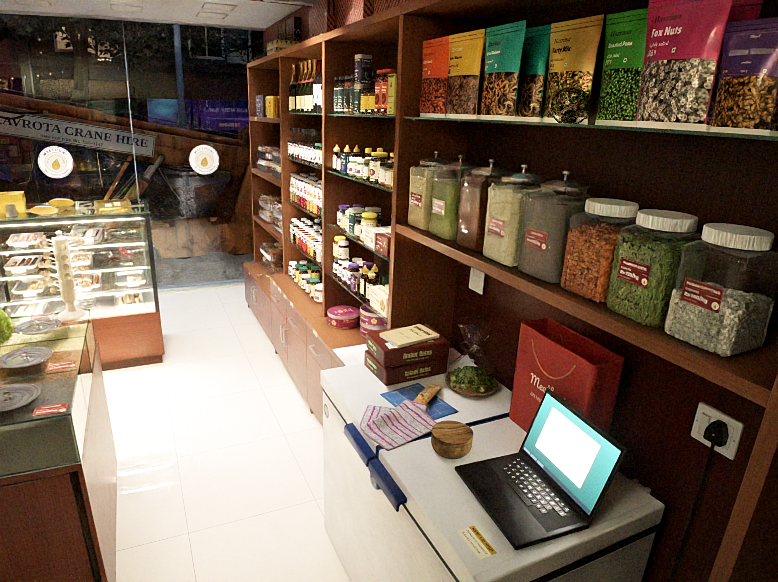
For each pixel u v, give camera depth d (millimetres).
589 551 1297
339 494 2061
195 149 5138
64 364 1903
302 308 3284
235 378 3724
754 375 927
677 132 1001
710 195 1251
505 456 1571
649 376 1471
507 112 1532
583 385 1450
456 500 1403
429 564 1379
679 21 1021
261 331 4542
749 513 921
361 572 1918
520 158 1877
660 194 1378
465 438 1562
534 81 1545
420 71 1988
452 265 2329
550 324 1735
